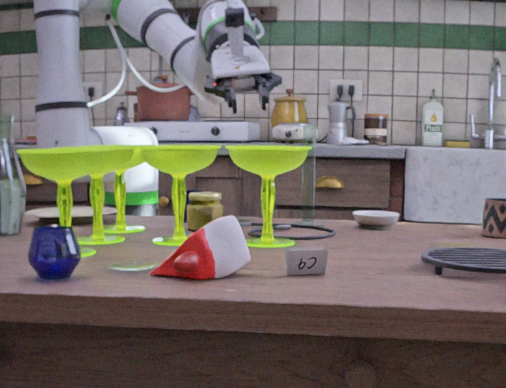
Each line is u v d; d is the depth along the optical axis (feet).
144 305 2.694
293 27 9.856
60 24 5.370
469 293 2.824
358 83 9.923
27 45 10.300
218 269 2.998
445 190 8.169
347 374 2.756
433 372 2.815
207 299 2.663
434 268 3.348
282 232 4.446
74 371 2.983
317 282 2.973
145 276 3.049
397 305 2.600
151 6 5.446
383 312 2.601
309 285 2.912
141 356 2.933
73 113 5.496
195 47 5.008
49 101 5.442
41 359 2.988
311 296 2.718
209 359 2.904
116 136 5.802
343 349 2.833
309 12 9.783
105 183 6.024
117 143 5.782
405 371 2.827
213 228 2.995
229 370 2.906
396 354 2.815
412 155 8.140
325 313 2.625
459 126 9.935
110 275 3.064
